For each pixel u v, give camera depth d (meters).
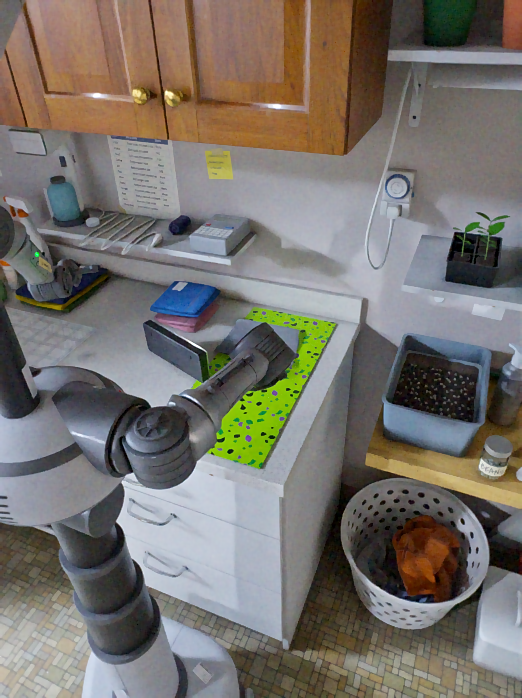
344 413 1.671
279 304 1.583
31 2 1.022
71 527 0.807
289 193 1.388
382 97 1.155
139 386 1.322
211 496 1.234
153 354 1.427
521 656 1.433
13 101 1.168
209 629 1.677
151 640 1.072
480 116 1.116
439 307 1.412
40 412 0.681
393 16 1.073
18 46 1.083
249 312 1.574
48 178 1.678
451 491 1.797
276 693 1.526
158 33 0.957
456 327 1.428
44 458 0.654
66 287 0.974
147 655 1.082
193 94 0.999
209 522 1.308
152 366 1.386
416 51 0.862
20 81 1.130
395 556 1.694
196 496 1.260
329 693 1.522
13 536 1.971
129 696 1.157
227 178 1.432
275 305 1.592
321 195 1.357
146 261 1.694
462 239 1.086
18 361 0.640
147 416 0.674
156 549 1.516
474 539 1.657
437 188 1.236
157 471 0.657
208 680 1.321
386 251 1.313
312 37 0.864
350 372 1.609
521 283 1.106
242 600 1.493
